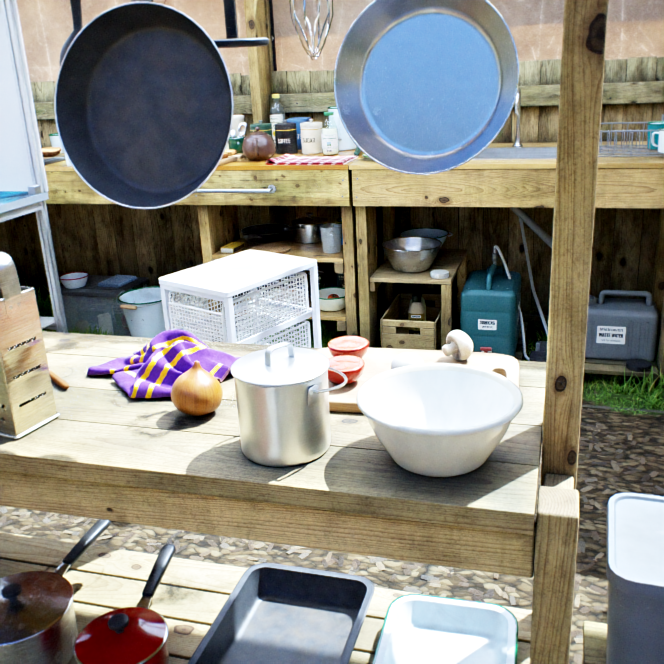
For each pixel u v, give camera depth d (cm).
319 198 317.7
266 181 321.7
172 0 378.5
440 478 94.0
